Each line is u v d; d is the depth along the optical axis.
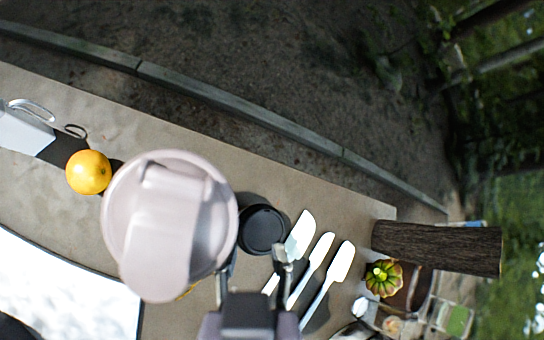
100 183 0.183
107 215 0.090
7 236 0.118
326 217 0.374
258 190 0.322
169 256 0.078
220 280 0.122
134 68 0.968
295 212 0.346
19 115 0.113
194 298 0.246
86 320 0.153
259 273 0.298
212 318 0.078
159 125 0.269
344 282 0.371
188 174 0.098
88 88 0.901
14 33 0.521
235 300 0.072
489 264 0.165
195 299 0.246
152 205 0.083
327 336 0.331
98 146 0.222
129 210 0.086
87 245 0.192
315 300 0.324
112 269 0.202
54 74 0.776
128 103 1.023
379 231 0.410
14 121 0.105
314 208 0.365
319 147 1.511
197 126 1.207
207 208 0.107
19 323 0.092
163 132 0.270
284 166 0.351
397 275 0.334
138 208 0.079
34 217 0.155
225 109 1.280
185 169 0.108
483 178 3.469
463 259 0.210
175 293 0.075
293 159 1.480
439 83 2.610
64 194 0.187
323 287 0.335
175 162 0.109
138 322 0.199
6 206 0.130
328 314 0.341
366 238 0.418
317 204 0.369
